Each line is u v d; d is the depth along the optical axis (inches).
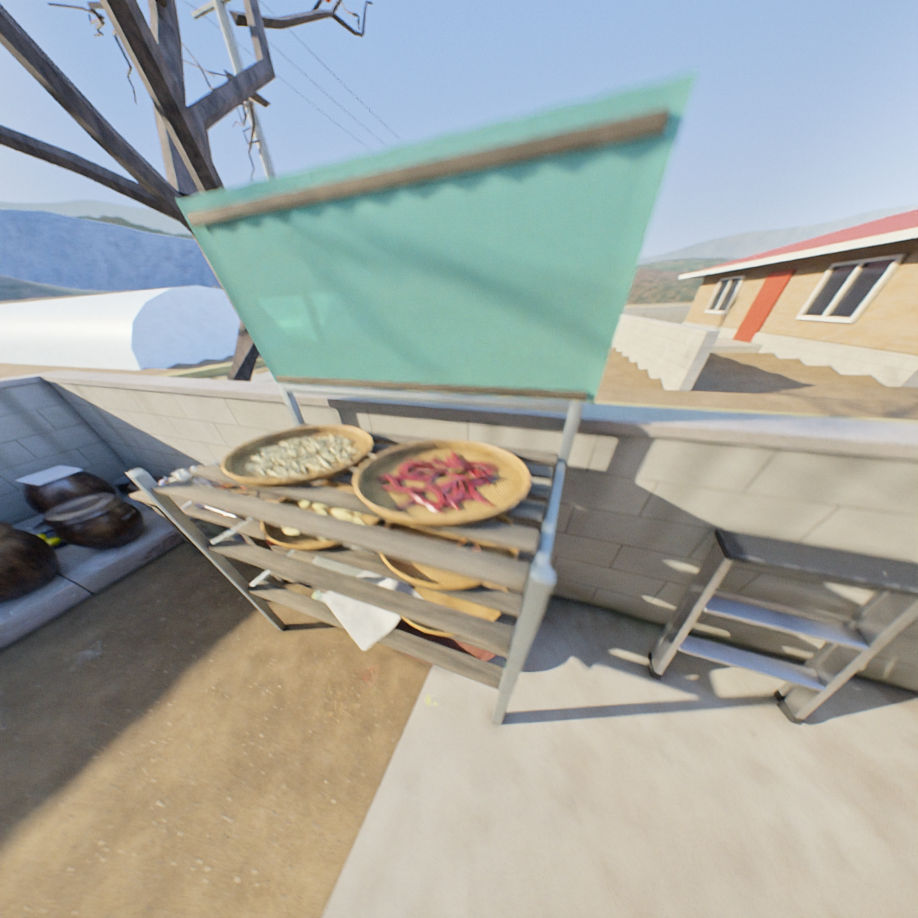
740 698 42.73
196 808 35.36
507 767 37.30
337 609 41.89
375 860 31.39
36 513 82.71
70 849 32.91
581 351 27.24
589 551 47.81
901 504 28.91
